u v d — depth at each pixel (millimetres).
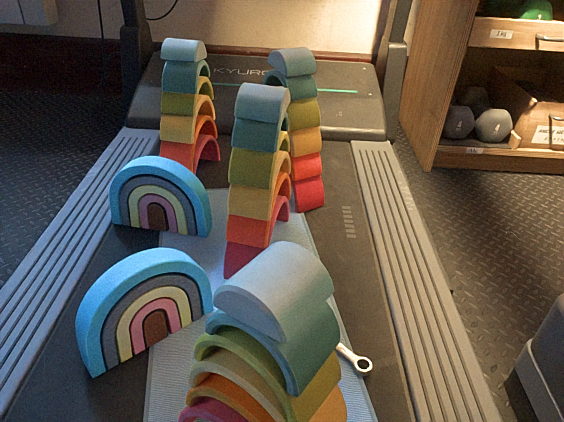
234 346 302
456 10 1041
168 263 482
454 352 542
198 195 658
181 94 719
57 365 504
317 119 725
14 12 1310
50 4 1332
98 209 743
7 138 1246
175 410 464
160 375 497
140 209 689
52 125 1328
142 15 1165
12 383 478
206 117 788
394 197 822
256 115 536
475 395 494
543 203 1111
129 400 473
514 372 645
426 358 531
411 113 1357
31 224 936
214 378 374
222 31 1426
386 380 510
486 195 1128
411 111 1358
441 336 560
